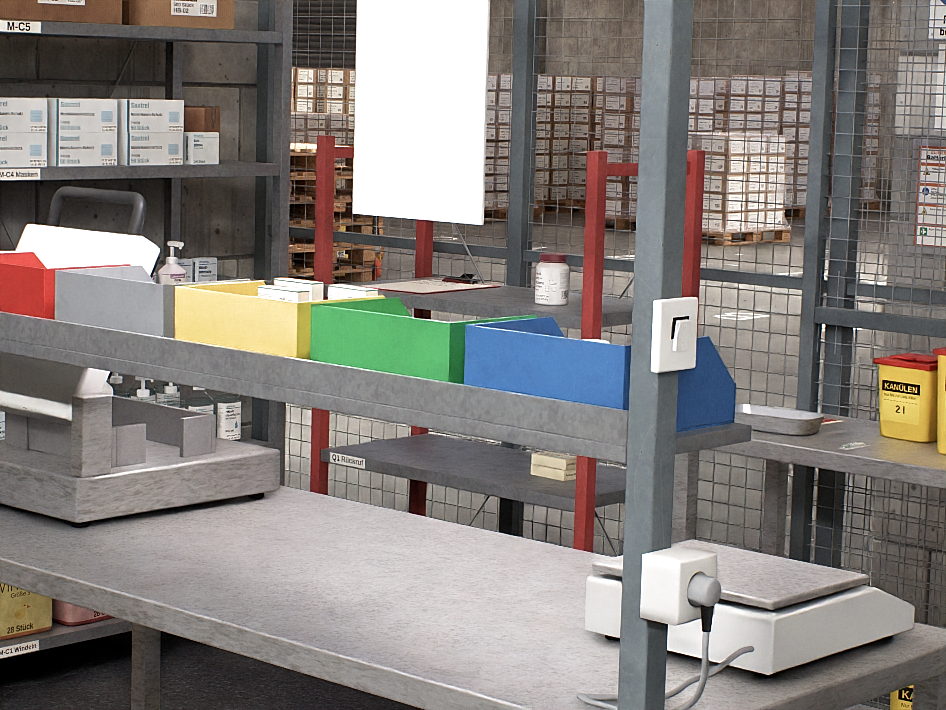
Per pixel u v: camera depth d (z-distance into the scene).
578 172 26.265
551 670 2.727
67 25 5.404
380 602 3.051
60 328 3.124
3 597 5.495
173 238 6.330
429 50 2.642
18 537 3.402
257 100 6.558
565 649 2.829
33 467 3.534
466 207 2.620
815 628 2.752
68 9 5.495
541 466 5.465
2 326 3.219
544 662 2.763
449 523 3.601
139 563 3.248
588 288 5.110
